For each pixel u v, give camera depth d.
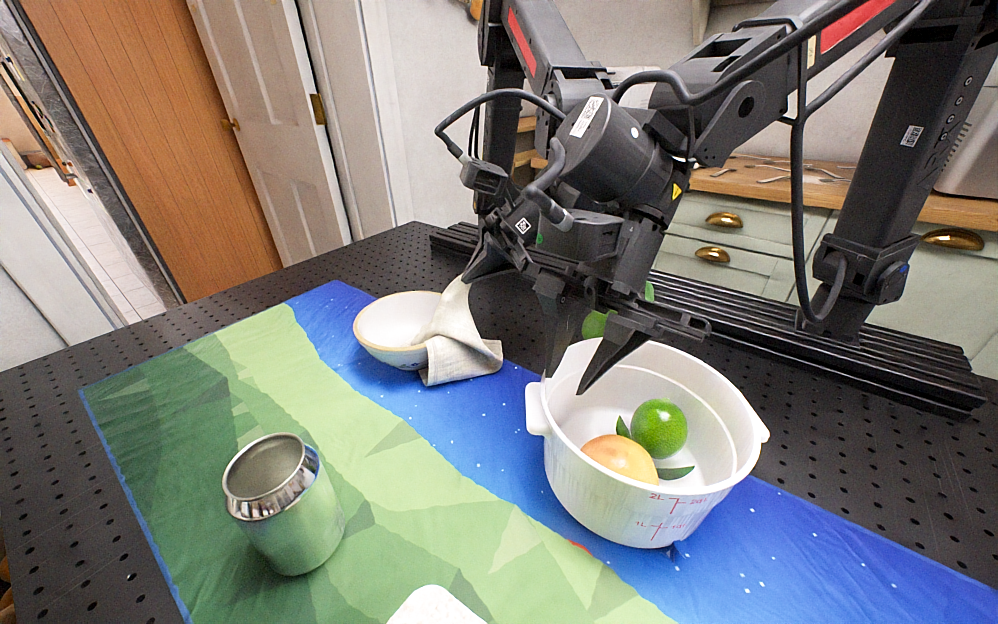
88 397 0.487
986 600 0.284
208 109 1.819
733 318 0.552
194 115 1.786
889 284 0.423
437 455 0.402
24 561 0.321
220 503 0.361
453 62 1.324
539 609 0.284
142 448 0.417
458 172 1.528
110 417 0.457
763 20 0.261
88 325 0.798
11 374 0.530
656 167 0.266
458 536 0.331
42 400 0.485
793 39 0.192
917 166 0.353
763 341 0.518
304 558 0.290
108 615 0.287
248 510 0.249
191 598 0.295
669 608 0.283
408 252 0.877
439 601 0.254
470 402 0.467
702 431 0.371
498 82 0.560
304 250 1.866
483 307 0.661
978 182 0.838
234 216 2.060
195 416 0.456
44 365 0.546
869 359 0.464
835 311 0.476
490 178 0.403
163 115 1.702
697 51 0.278
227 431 0.435
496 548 0.322
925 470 0.378
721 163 0.270
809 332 0.504
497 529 0.335
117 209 1.719
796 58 0.255
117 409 0.468
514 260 0.418
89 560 0.320
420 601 0.254
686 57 0.281
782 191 0.979
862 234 0.413
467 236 0.849
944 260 0.875
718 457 0.343
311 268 0.812
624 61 1.518
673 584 0.297
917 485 0.364
